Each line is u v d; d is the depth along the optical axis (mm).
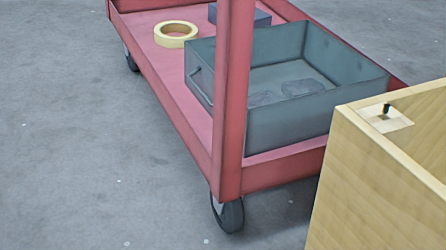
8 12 1614
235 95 625
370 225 424
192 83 886
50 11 1636
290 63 1098
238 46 585
